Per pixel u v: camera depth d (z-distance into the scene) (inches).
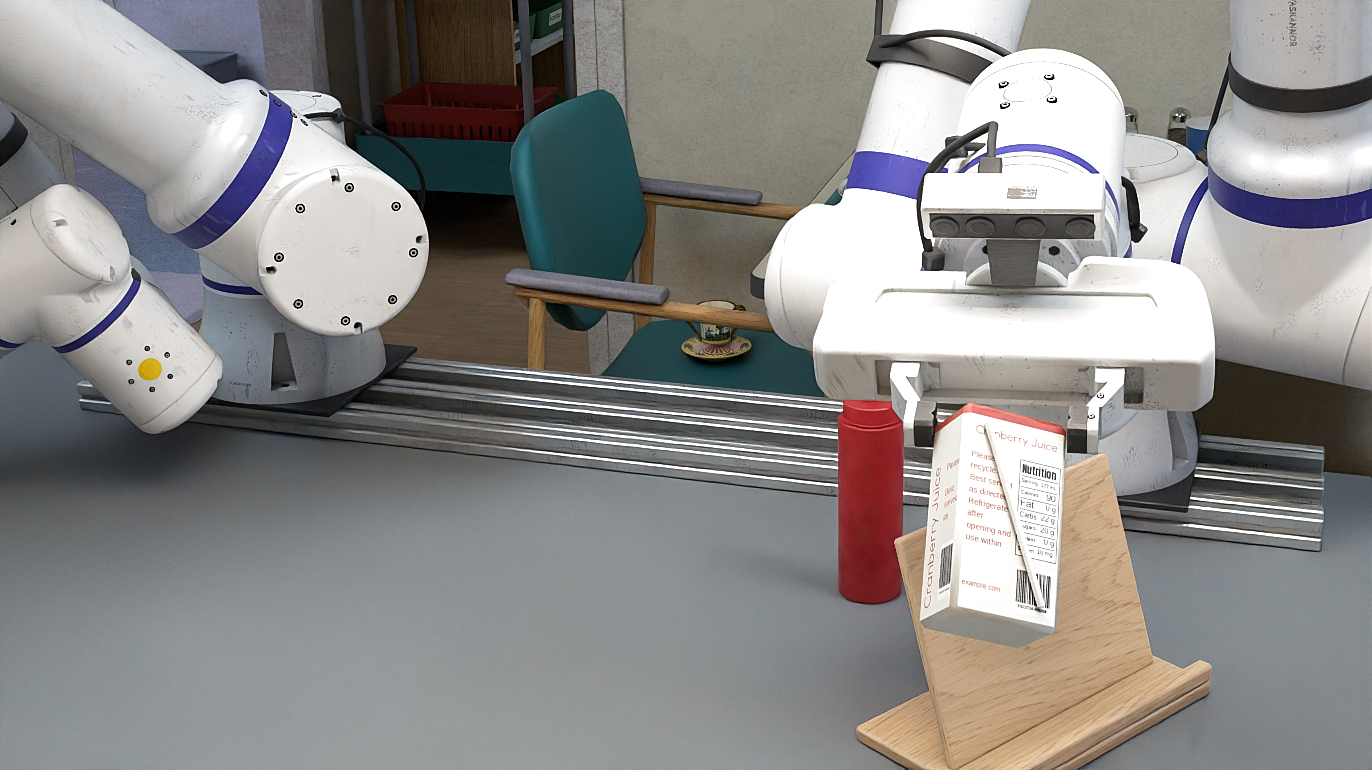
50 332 62.43
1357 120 53.05
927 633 48.19
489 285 188.45
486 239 204.16
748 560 61.42
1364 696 52.42
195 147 61.16
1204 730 50.93
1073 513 51.85
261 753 50.95
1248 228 55.37
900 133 46.46
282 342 72.22
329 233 63.18
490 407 72.52
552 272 102.53
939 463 34.54
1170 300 36.09
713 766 49.81
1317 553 60.93
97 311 62.21
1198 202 58.27
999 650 49.73
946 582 32.92
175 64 61.10
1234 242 56.21
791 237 47.51
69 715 53.09
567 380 74.37
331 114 70.25
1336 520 63.25
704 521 64.35
